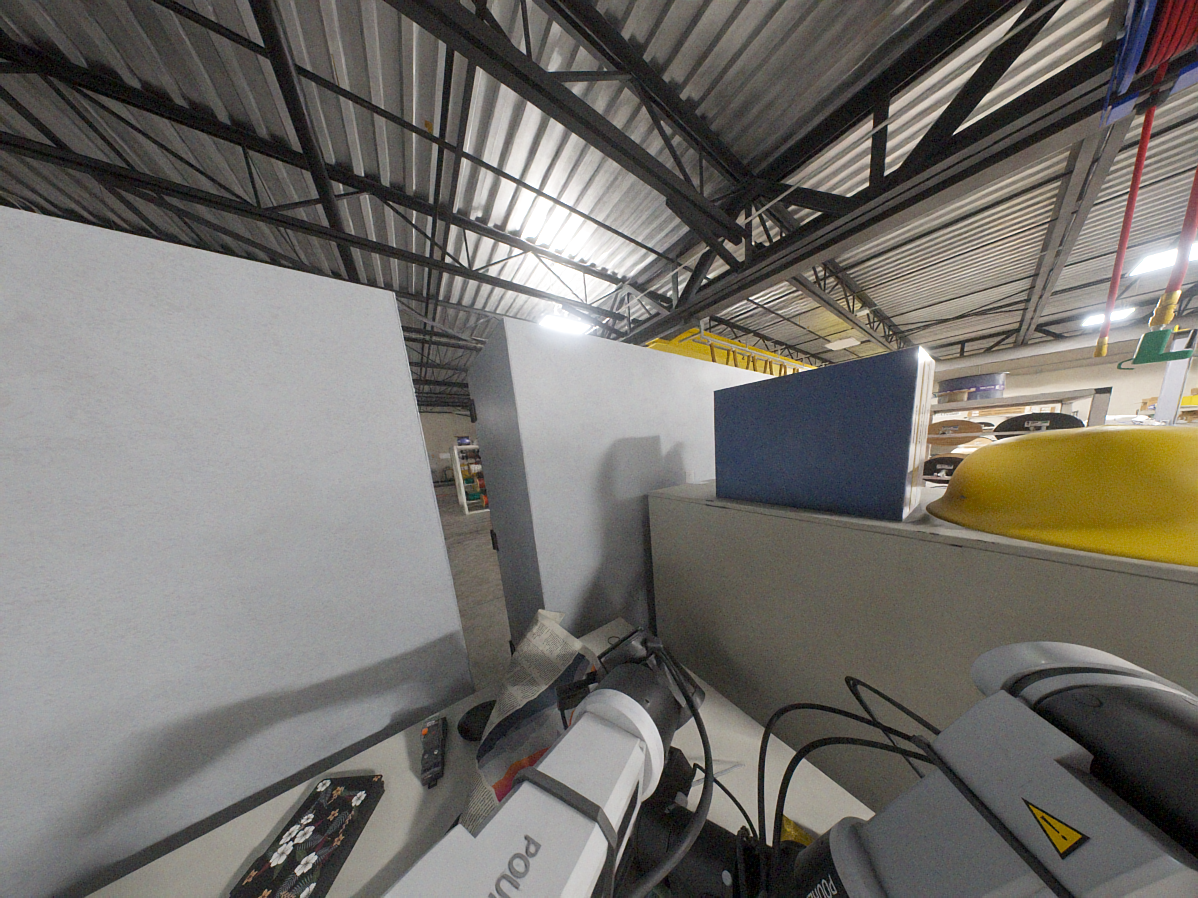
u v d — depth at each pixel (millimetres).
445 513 5029
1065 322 5205
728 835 204
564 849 95
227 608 344
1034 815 103
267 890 264
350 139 1662
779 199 1833
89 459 283
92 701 296
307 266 2126
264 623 364
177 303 305
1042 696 120
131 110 1491
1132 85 1127
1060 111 1167
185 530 321
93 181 1814
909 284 3768
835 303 3279
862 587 362
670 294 3618
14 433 260
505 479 688
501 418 624
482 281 2464
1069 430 310
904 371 321
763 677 503
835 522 374
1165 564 213
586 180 2031
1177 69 1063
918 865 125
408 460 439
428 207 2142
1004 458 320
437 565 476
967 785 122
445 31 997
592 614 686
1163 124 1866
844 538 369
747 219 1991
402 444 433
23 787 277
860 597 366
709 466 923
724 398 506
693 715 180
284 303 350
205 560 331
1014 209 2513
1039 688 121
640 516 754
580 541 646
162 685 321
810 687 438
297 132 1423
